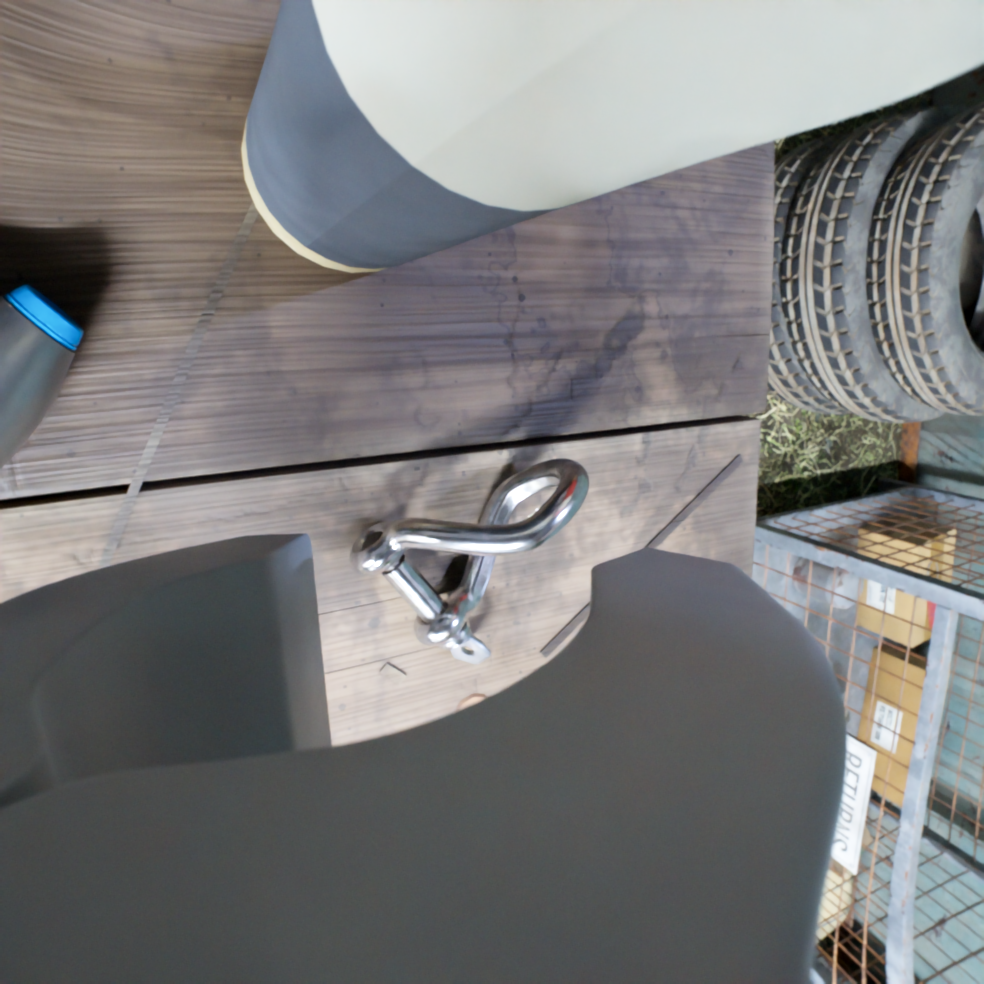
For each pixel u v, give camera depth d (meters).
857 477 1.586
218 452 0.164
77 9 0.135
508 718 0.050
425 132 0.072
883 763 1.569
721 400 0.229
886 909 1.836
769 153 0.218
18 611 0.069
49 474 0.149
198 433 0.161
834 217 1.045
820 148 1.176
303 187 0.116
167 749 0.079
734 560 0.248
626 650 0.061
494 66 0.055
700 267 0.215
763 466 1.442
